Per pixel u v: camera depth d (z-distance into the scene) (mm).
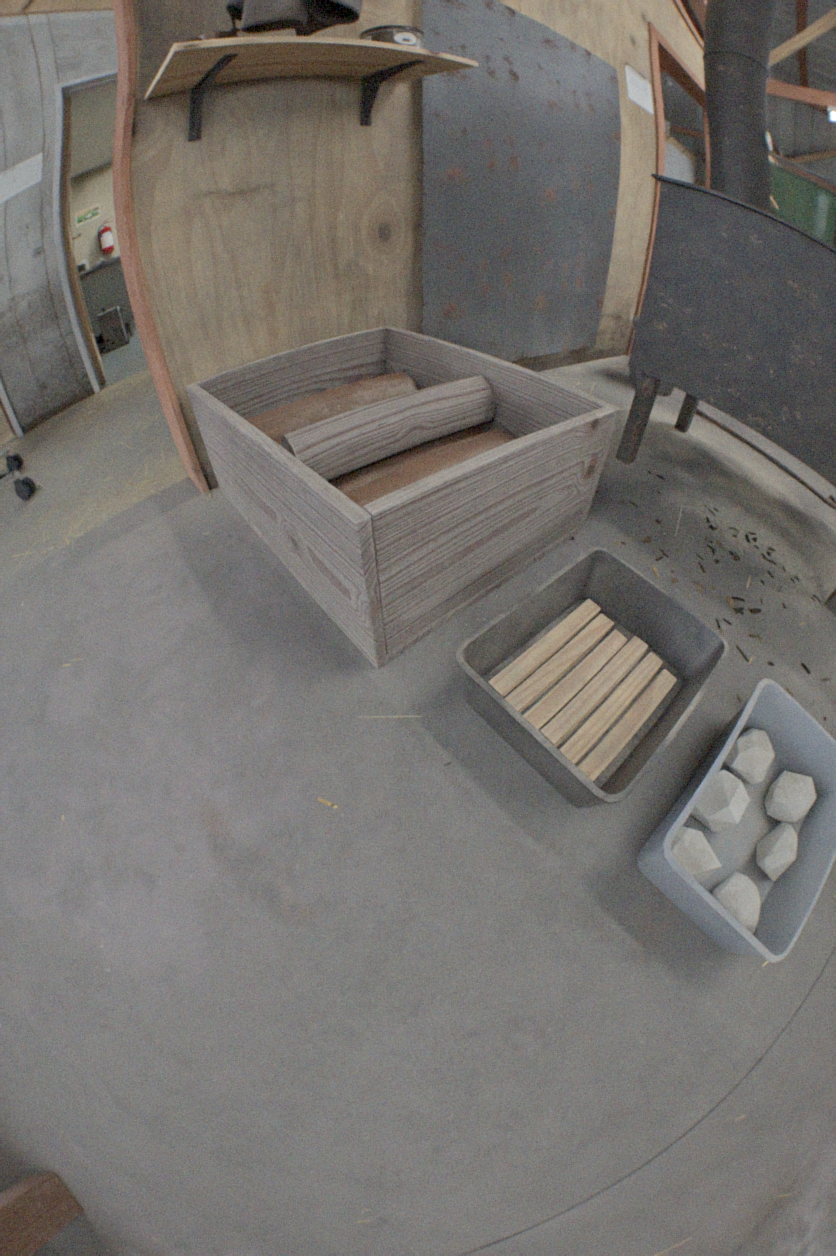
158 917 377
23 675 570
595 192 782
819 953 290
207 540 760
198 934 372
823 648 601
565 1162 172
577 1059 285
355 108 360
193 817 457
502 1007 334
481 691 486
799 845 387
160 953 350
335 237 624
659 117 464
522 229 805
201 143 294
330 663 594
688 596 670
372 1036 315
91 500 883
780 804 411
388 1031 319
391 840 451
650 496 853
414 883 422
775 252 337
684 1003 307
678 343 639
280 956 366
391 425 618
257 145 362
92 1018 268
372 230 652
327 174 493
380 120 413
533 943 377
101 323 1911
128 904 380
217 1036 296
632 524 788
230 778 491
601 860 429
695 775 475
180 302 549
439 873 428
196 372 670
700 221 408
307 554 560
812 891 291
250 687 570
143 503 853
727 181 323
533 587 680
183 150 288
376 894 414
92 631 629
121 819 446
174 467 943
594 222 886
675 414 1170
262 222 517
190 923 378
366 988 350
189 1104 219
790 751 456
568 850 439
